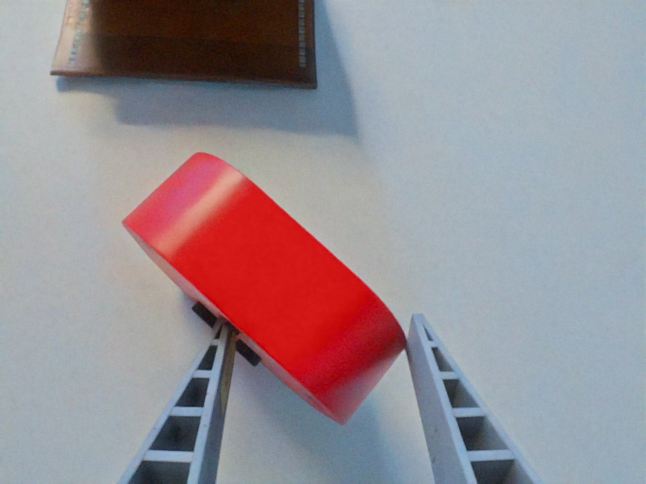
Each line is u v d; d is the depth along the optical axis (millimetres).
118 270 242
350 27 300
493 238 284
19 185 242
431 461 133
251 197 148
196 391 137
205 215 145
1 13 262
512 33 324
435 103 298
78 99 258
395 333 155
